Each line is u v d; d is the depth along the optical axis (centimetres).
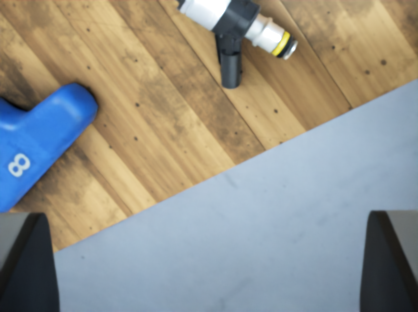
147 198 33.0
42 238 9.7
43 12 29.6
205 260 158.4
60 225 36.7
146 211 157.9
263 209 143.3
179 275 164.8
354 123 123.9
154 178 32.1
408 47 23.9
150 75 29.1
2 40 31.5
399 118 119.8
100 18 28.6
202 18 24.3
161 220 157.4
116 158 32.4
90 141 32.5
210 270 159.5
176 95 29.0
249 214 145.6
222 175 143.0
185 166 30.9
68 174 34.4
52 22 29.7
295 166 134.2
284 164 135.0
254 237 148.4
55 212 36.3
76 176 34.2
